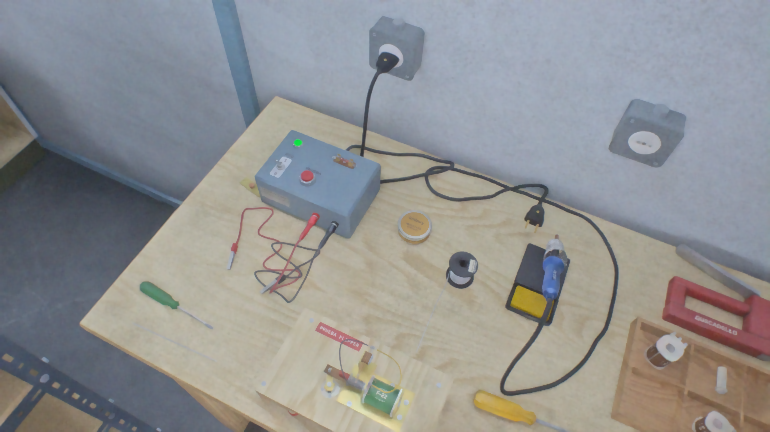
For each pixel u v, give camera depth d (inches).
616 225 38.19
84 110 67.22
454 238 36.98
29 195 78.08
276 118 42.97
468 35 32.90
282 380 28.56
